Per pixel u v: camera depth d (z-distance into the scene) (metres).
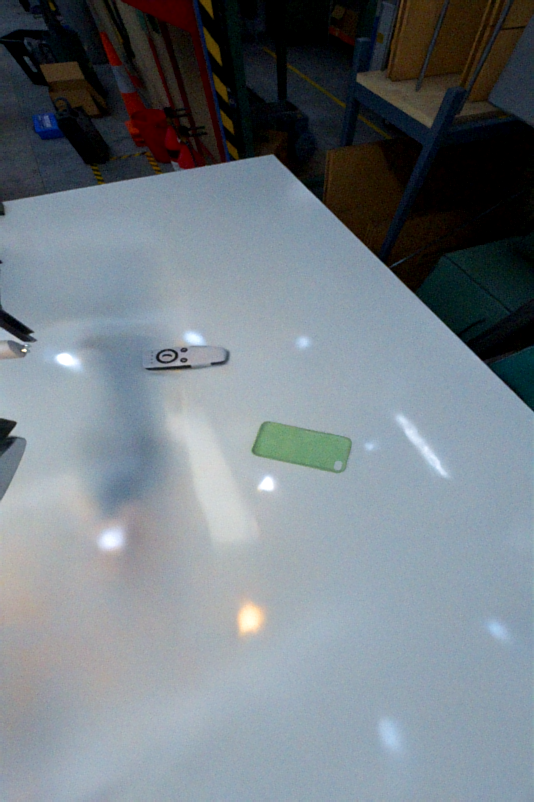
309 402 0.371
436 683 0.252
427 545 0.299
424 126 0.452
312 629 0.268
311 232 0.521
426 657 0.259
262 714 0.243
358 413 0.364
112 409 0.365
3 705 0.244
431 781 0.226
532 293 0.668
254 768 0.229
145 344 0.410
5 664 0.256
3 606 0.274
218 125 1.091
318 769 0.229
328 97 2.347
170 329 0.422
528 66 0.320
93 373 0.388
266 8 2.797
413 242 0.832
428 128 0.448
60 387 0.379
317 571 0.288
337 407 0.368
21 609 0.274
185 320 0.430
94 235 0.514
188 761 0.230
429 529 0.306
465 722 0.241
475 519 0.310
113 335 0.417
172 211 0.546
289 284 0.463
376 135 2.075
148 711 0.243
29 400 0.370
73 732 0.237
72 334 0.417
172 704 0.245
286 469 0.333
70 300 0.446
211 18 0.808
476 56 0.428
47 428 0.354
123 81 1.705
